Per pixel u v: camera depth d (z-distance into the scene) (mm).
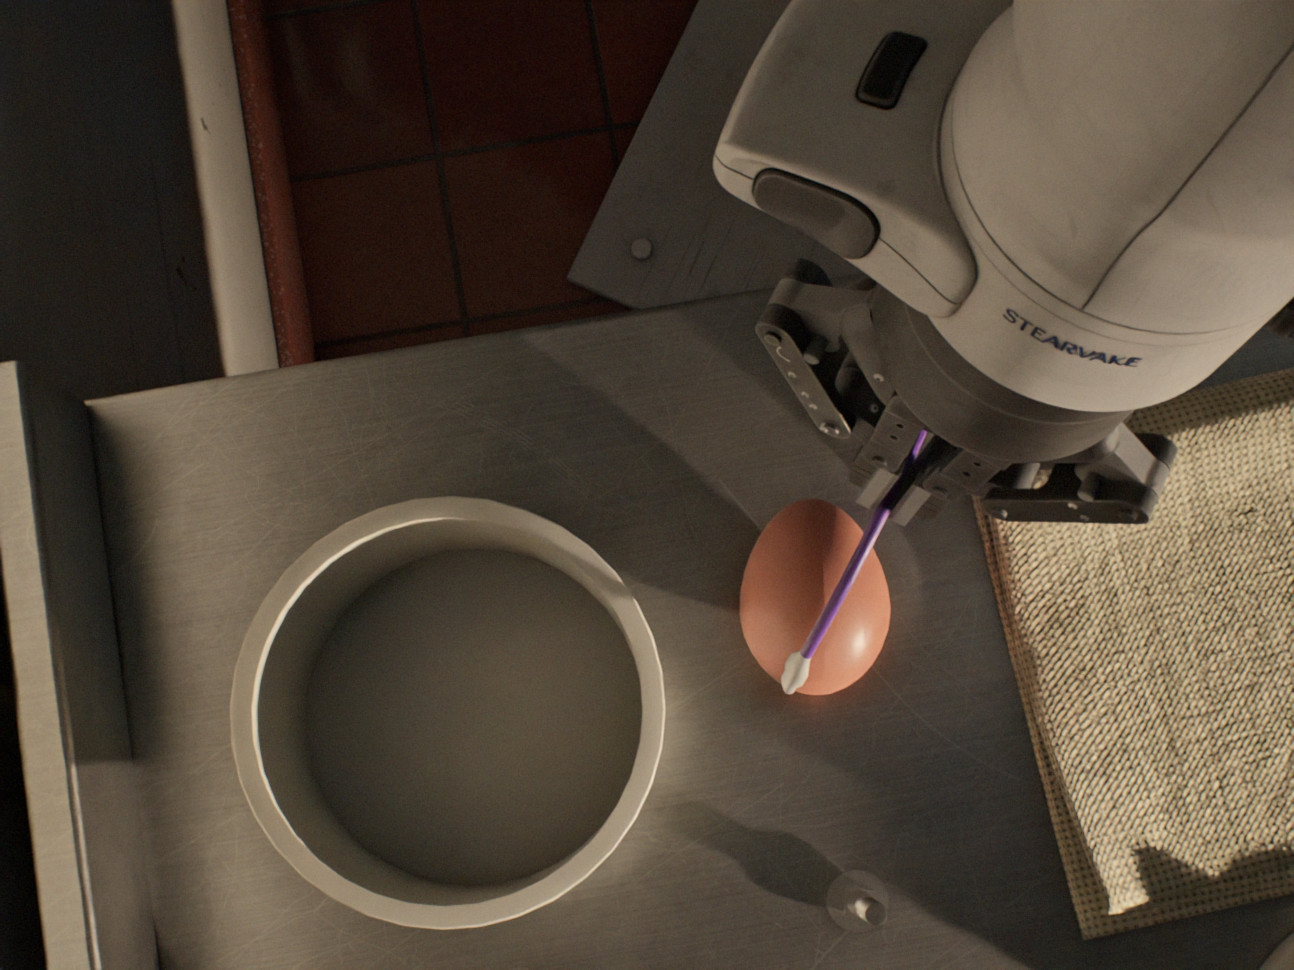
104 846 687
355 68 1648
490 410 768
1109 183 340
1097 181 343
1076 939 736
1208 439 744
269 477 764
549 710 745
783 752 747
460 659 748
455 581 753
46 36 947
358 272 1621
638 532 761
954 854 741
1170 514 751
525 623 750
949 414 461
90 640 714
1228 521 752
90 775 685
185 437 767
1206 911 735
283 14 1656
